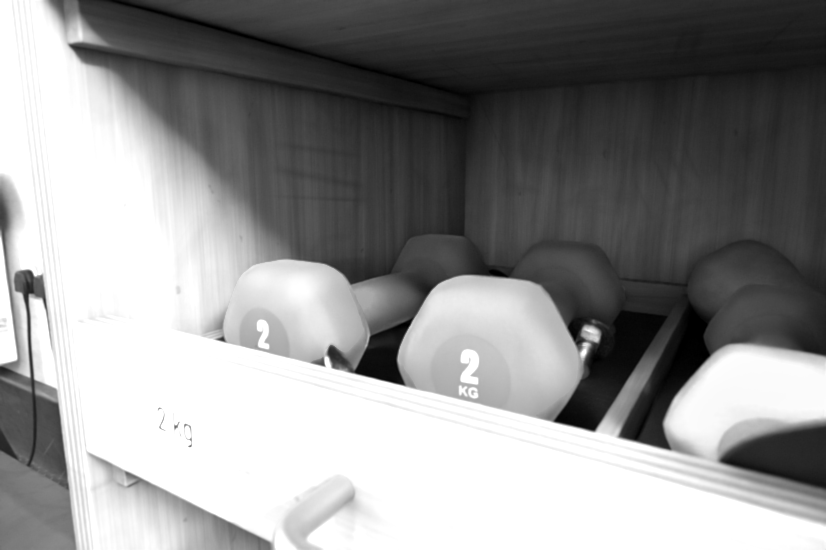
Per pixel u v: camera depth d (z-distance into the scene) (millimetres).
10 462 835
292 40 307
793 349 227
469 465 140
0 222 1235
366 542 164
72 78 232
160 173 271
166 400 209
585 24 272
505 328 201
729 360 171
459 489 143
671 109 447
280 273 248
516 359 201
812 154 403
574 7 245
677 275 464
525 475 132
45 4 221
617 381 299
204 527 316
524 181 522
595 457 126
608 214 486
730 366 168
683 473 120
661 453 128
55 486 774
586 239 500
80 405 249
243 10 251
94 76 240
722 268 361
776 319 257
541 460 129
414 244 373
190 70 279
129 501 274
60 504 722
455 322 210
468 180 553
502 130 526
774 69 387
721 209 440
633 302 452
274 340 247
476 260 369
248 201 320
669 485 116
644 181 466
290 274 246
